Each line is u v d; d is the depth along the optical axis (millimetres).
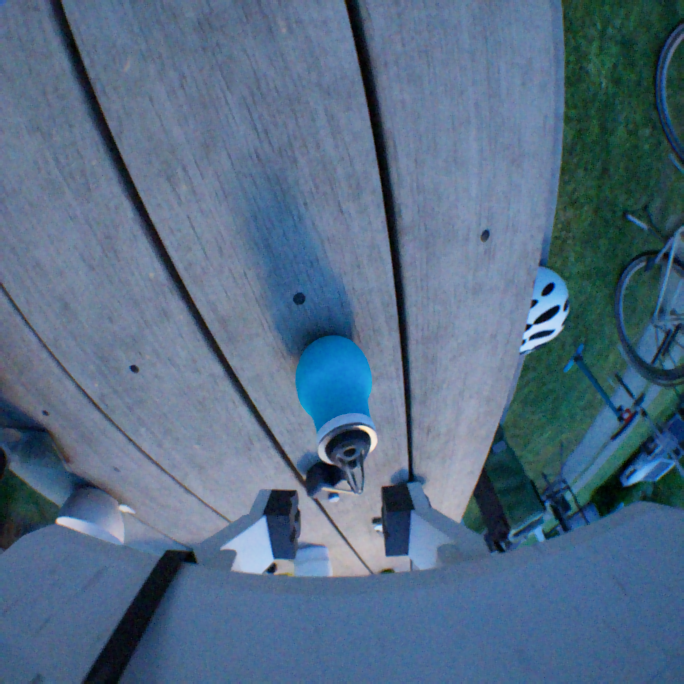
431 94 126
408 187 159
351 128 134
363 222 169
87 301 160
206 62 102
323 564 500
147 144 118
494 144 145
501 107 131
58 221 124
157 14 81
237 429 264
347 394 174
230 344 205
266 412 256
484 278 208
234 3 87
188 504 346
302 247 172
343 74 117
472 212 173
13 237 118
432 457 374
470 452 395
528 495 717
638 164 814
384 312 212
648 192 916
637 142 752
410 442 355
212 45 97
